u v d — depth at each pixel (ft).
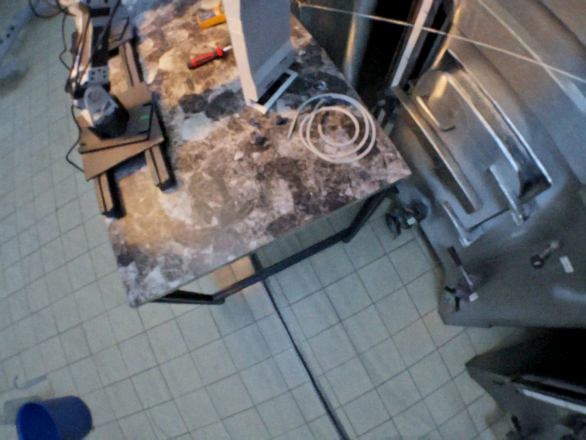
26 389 3.908
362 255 4.663
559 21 1.108
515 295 2.448
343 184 2.197
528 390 2.434
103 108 1.866
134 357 4.183
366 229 4.787
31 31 6.807
